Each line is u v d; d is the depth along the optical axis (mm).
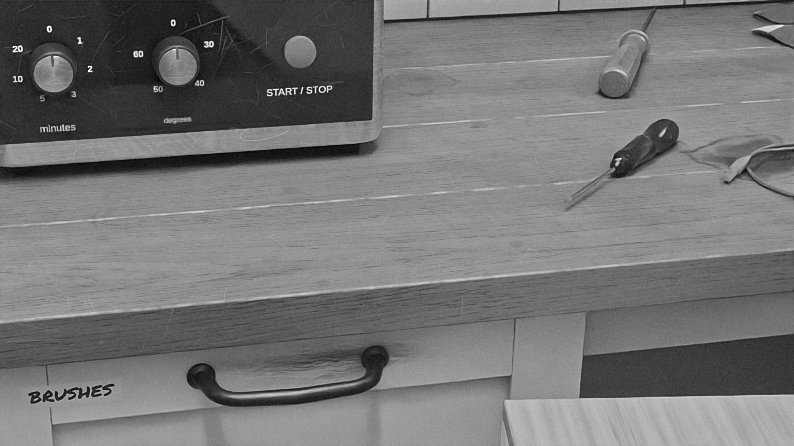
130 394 1047
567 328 1110
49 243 1084
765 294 1163
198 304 1006
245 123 1201
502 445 1077
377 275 1048
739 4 1677
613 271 1073
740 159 1228
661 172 1229
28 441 1043
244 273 1046
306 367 1069
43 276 1036
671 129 1265
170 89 1174
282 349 1060
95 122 1171
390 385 1095
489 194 1180
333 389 1033
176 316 1005
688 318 1156
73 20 1132
